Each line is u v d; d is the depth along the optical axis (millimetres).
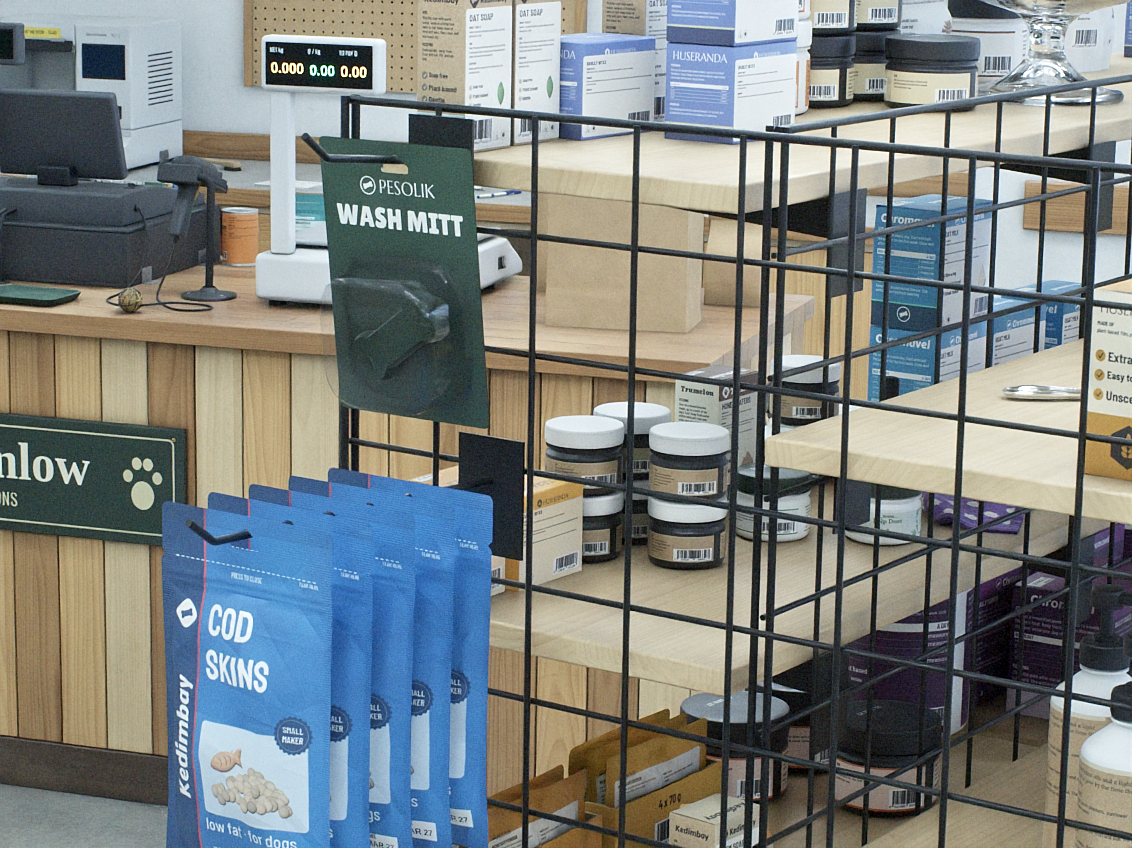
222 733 1781
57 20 7491
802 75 2263
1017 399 1993
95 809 5351
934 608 2508
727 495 2336
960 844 2050
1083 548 2332
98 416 5269
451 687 1885
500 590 2082
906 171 2017
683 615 1900
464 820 1904
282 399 5146
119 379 5242
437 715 1853
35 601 5385
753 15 2062
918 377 2559
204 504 5236
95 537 5302
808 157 1996
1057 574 2344
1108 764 1795
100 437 5259
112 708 5377
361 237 1941
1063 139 2218
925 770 2339
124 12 7740
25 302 5281
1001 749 2517
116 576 5321
